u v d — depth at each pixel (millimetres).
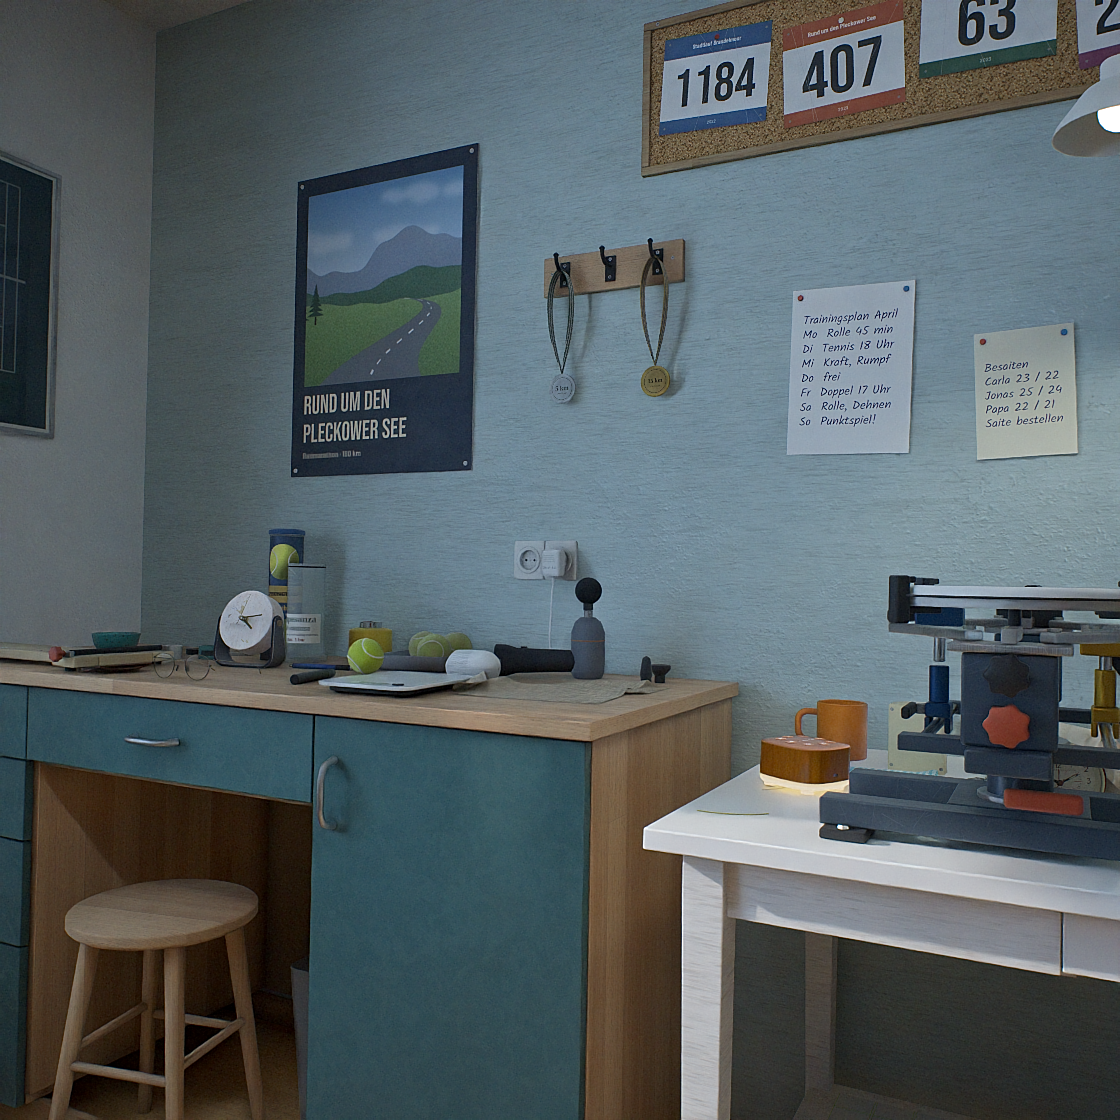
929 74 1697
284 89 2386
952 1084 1650
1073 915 970
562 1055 1277
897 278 1724
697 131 1891
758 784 1384
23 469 2275
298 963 1909
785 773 1329
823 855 1035
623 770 1380
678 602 1893
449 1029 1356
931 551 1687
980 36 1663
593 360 1989
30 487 2290
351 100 2290
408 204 2201
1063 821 1015
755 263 1841
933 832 1056
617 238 1971
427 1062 1371
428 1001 1373
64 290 2364
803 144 1792
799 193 1807
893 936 1046
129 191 2525
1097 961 959
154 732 1633
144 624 2558
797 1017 1769
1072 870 987
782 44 1819
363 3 2282
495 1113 1320
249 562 2397
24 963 1783
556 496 2019
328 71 2324
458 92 2155
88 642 2429
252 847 2264
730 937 1143
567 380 1990
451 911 1360
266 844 2304
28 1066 1787
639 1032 1438
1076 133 1314
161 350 2555
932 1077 1664
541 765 1302
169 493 2528
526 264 2065
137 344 2550
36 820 1795
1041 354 1613
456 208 2142
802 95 1798
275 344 2377
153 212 2583
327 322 2298
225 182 2467
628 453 1948
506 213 2091
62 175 2357
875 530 1730
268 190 2401
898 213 1726
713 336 1875
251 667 1913
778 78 1821
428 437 2160
